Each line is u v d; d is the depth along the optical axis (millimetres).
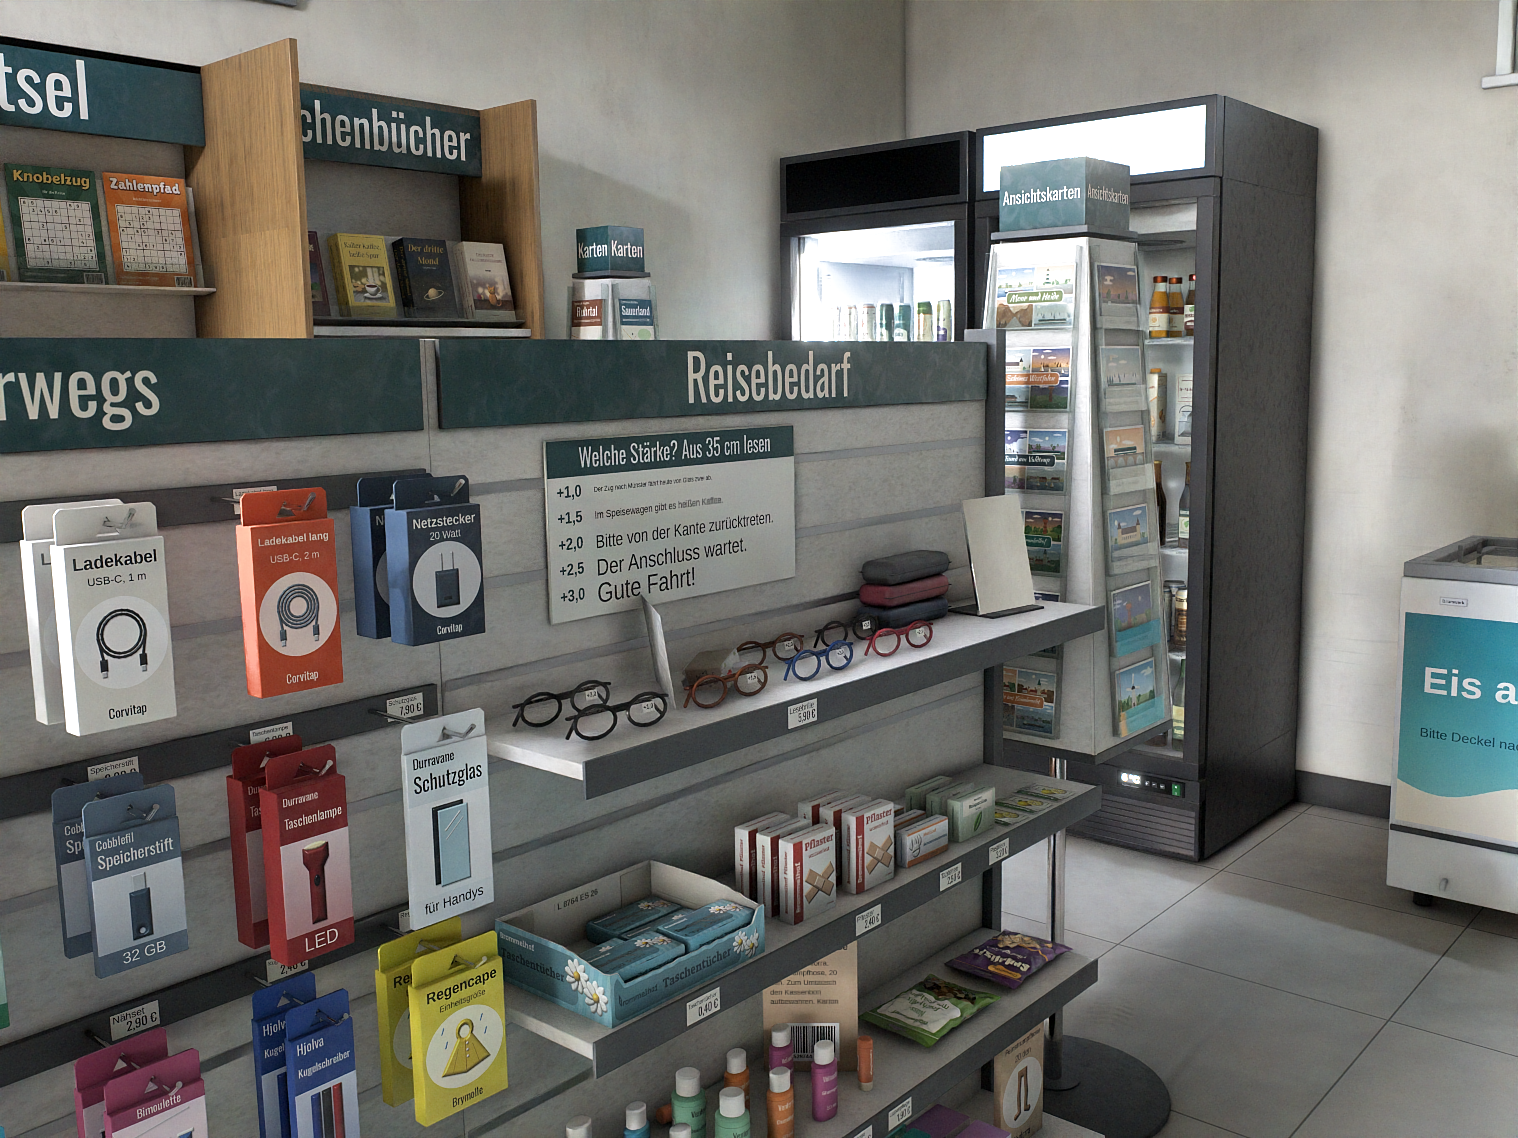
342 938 1172
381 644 1345
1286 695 4040
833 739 1914
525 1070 1530
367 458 1317
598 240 3391
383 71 3237
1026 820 1942
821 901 1623
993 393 2140
